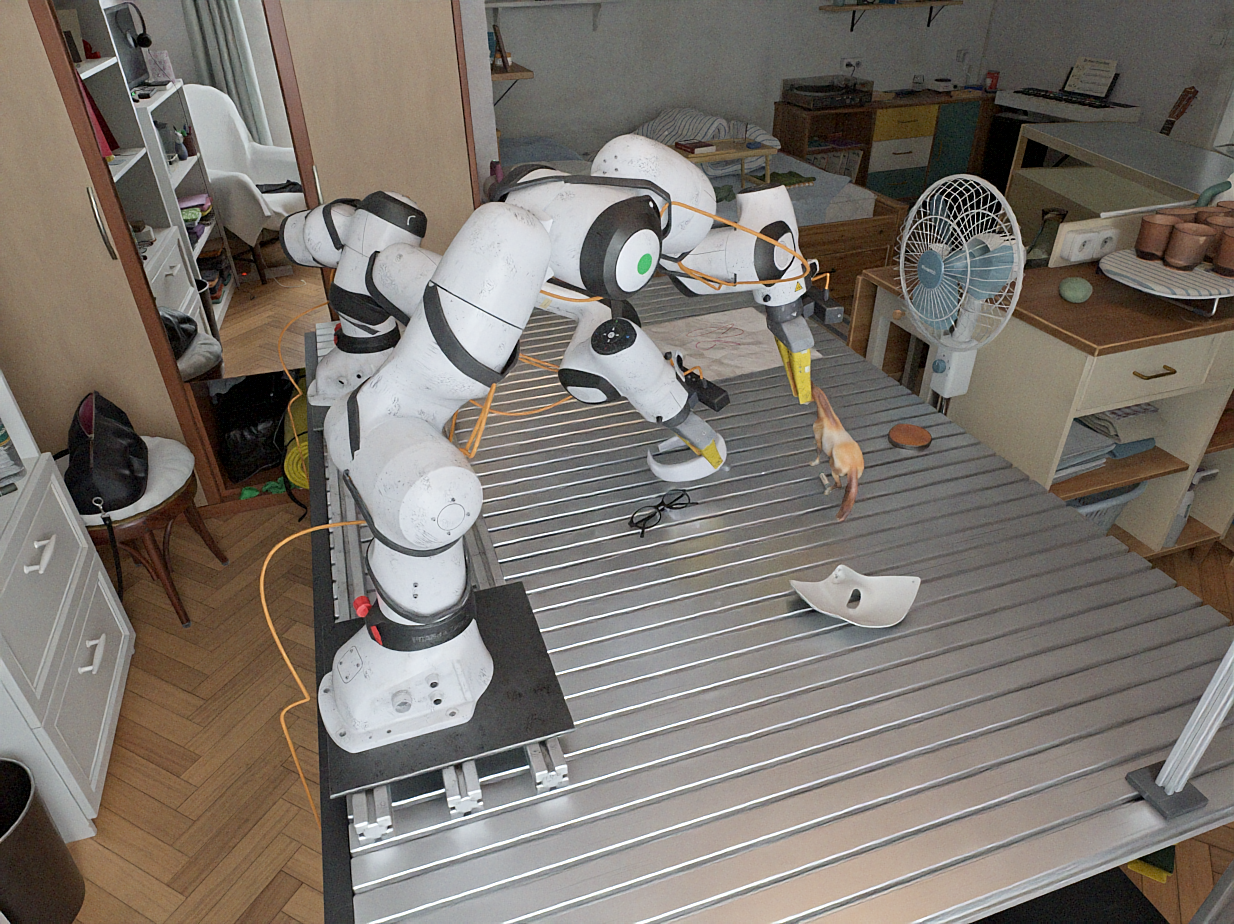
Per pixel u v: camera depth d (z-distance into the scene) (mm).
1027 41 5057
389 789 971
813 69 5075
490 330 828
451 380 836
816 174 4309
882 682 1111
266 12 2073
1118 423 2151
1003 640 1172
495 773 1003
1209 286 1804
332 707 1024
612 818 948
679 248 1028
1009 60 5214
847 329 3939
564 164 3955
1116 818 934
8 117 2018
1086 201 3715
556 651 1178
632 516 1416
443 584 940
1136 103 4464
